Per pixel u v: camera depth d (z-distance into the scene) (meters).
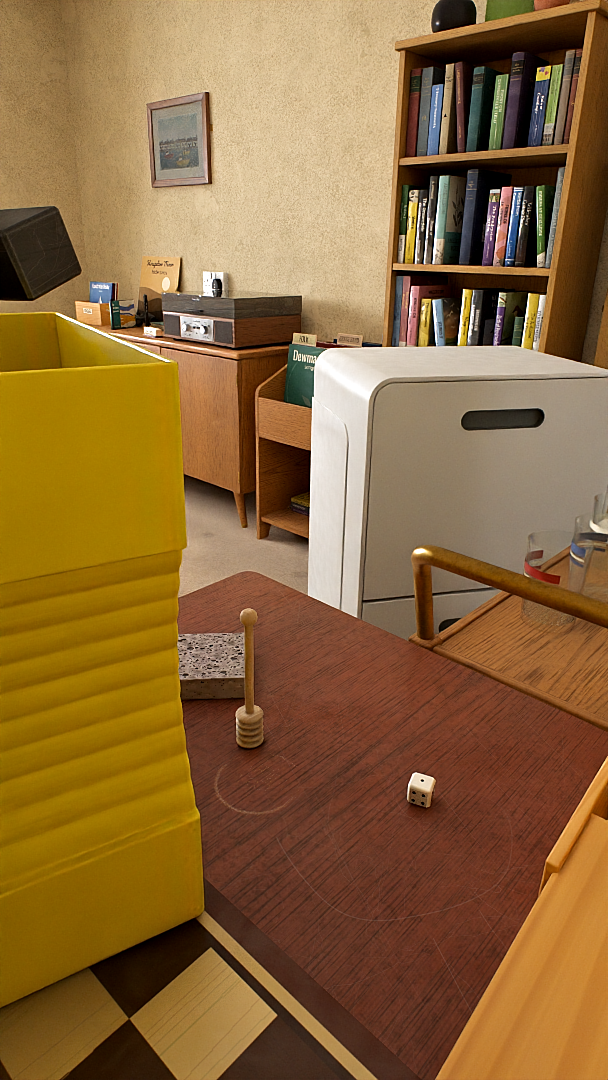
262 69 2.614
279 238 2.787
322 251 2.656
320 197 2.593
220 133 2.850
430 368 1.248
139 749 0.327
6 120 3.298
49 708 0.300
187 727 0.520
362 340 2.642
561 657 0.703
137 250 3.447
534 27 1.700
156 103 3.031
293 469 2.746
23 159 3.403
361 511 1.245
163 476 0.264
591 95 1.667
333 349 1.467
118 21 3.085
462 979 0.344
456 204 2.009
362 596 1.314
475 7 1.841
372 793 0.460
